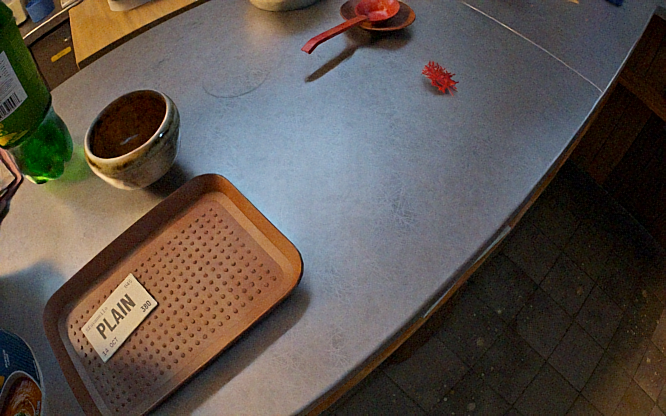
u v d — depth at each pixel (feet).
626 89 3.363
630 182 3.940
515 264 4.156
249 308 0.675
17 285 0.650
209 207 0.797
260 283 0.704
